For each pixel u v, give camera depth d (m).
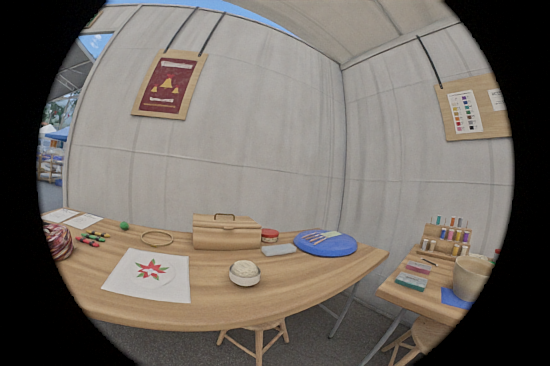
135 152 0.648
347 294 1.026
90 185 0.458
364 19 0.768
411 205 0.777
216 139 0.892
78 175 0.399
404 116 0.859
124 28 0.420
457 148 0.473
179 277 0.317
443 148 0.573
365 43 1.038
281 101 1.101
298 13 0.963
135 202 0.643
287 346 0.501
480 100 0.262
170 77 0.706
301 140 1.175
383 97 1.024
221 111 0.901
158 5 0.508
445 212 0.520
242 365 0.325
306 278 0.435
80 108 0.370
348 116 1.401
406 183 0.841
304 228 1.191
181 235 0.628
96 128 0.473
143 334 0.289
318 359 0.373
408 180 0.828
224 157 0.919
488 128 0.247
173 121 0.759
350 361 0.308
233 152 0.946
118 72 0.504
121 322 0.088
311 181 1.217
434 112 0.614
